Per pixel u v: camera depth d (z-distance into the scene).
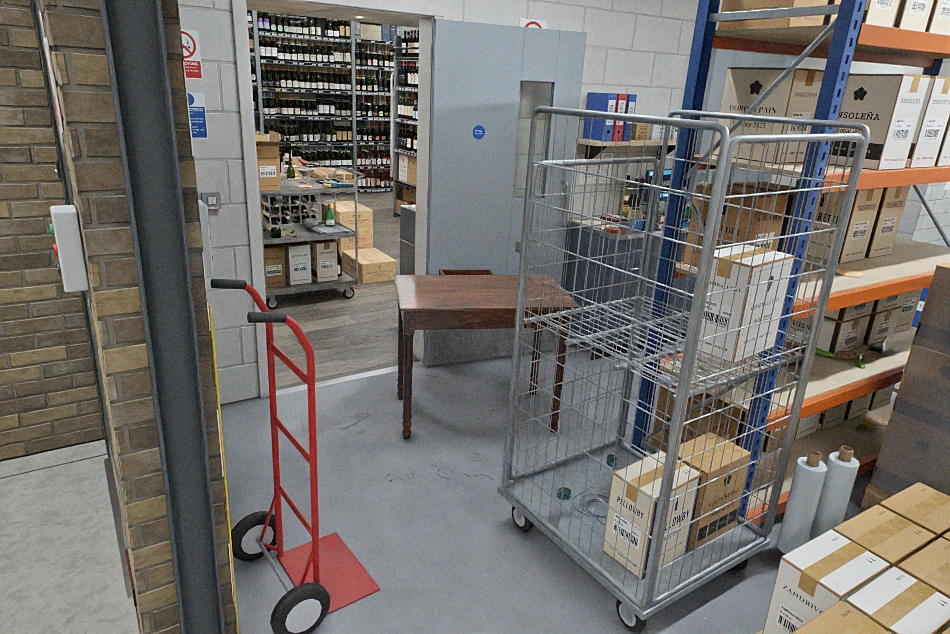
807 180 2.181
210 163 3.223
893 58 3.223
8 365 2.954
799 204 2.252
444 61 3.633
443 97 3.697
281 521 2.477
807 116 2.532
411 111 7.995
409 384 3.287
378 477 3.064
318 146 9.862
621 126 4.305
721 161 1.646
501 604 2.365
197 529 1.871
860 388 2.887
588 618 2.326
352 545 2.618
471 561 2.565
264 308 2.174
